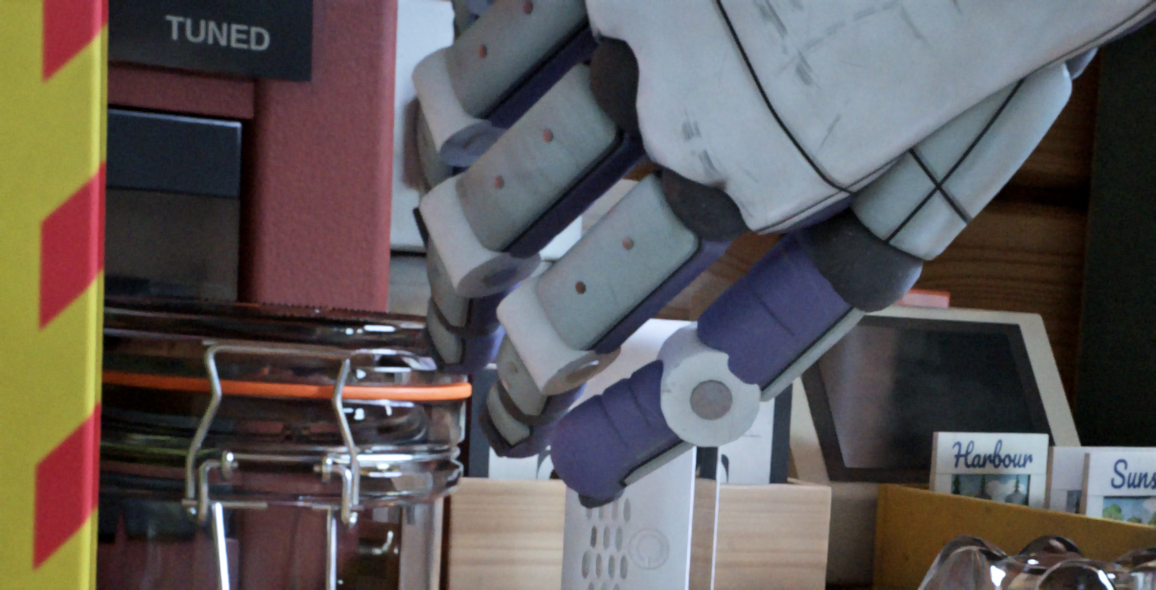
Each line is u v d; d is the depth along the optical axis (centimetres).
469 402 68.2
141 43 63.0
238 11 64.2
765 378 41.9
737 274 98.4
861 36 38.6
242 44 64.4
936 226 40.9
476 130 43.1
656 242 40.4
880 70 38.8
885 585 80.6
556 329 42.0
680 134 39.4
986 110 39.7
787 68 38.9
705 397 41.8
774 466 73.4
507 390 44.2
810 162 39.3
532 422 44.8
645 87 39.7
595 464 42.1
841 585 82.9
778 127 39.0
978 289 105.4
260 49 64.6
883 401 84.8
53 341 47.7
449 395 55.2
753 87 39.0
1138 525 72.3
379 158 66.8
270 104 65.0
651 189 40.3
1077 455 76.7
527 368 42.8
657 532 58.9
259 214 65.2
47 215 47.4
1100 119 105.1
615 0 39.9
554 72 42.1
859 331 85.8
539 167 41.3
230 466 51.4
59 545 48.2
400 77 85.7
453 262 42.9
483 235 42.4
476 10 43.9
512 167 41.7
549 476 72.2
